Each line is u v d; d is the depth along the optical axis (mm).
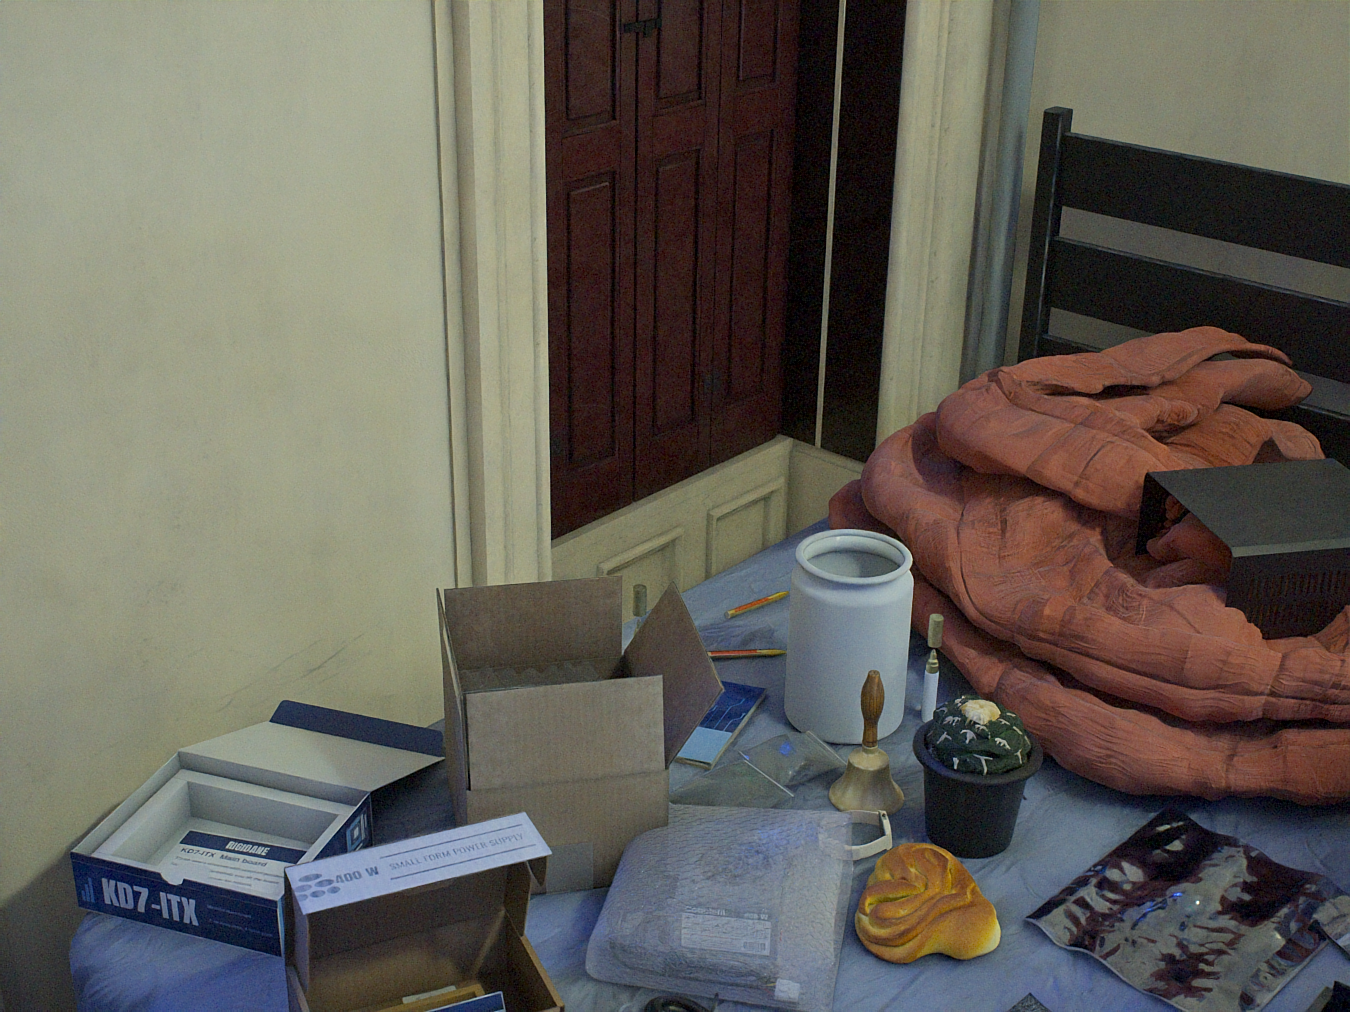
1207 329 2709
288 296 1993
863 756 1913
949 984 1670
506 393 2281
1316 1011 1217
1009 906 1778
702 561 3089
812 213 2990
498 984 1656
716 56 2740
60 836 1975
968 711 1805
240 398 1985
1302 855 1863
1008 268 3046
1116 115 2902
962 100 2873
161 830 1831
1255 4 2692
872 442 3060
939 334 3039
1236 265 2845
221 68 1839
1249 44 2718
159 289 1861
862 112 2858
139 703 2004
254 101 1882
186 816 1875
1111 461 2208
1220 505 2086
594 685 1710
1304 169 2722
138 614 1966
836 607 1963
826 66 2877
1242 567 1985
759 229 2958
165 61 1787
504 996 1641
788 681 2061
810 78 2906
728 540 3151
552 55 2473
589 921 1745
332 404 2090
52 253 1755
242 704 2122
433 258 2144
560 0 2456
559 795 1731
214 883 1708
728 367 3017
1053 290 2966
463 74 2063
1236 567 1984
